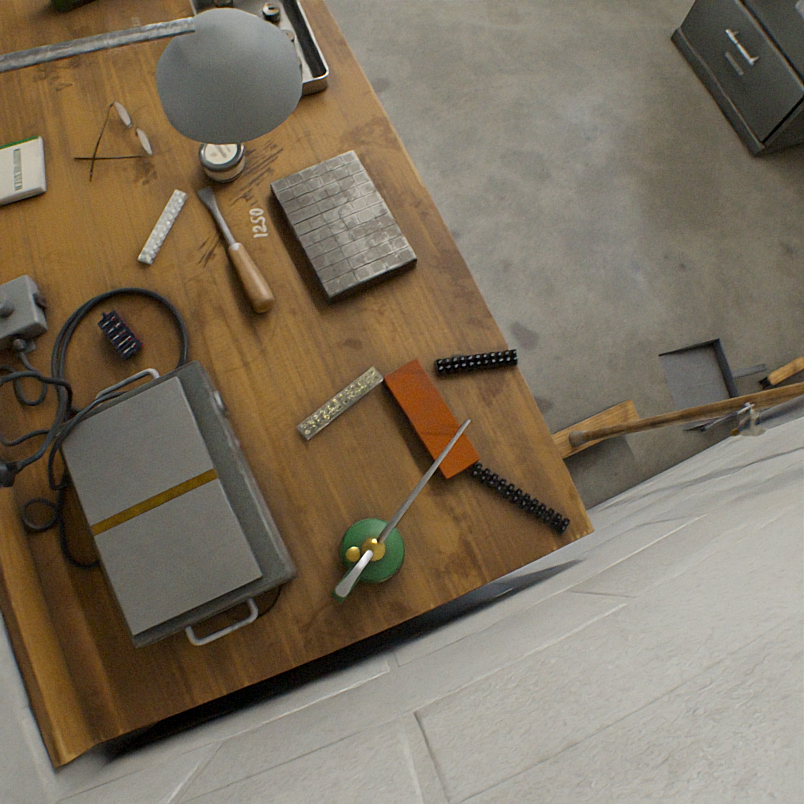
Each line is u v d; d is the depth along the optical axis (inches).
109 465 26.67
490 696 15.29
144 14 37.31
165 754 24.79
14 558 26.82
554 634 18.87
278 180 33.28
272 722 23.53
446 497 30.75
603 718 10.76
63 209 33.39
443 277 33.59
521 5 84.59
